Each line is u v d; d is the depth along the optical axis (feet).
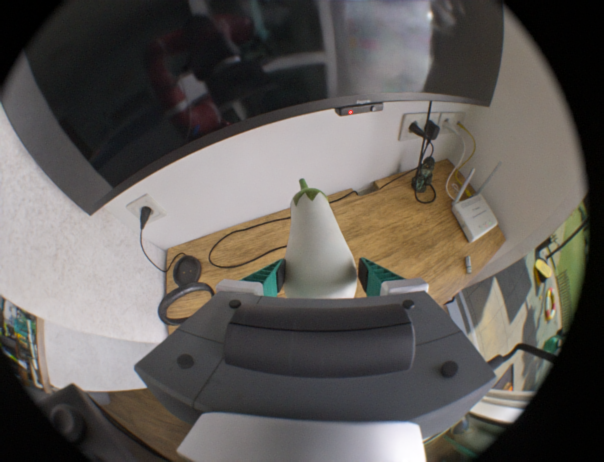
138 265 1.240
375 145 1.274
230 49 0.351
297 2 0.254
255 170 1.226
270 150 1.123
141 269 1.262
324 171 1.396
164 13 0.185
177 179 1.088
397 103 0.966
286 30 0.332
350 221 1.459
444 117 1.056
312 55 0.411
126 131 0.425
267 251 1.448
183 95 0.421
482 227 0.984
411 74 0.469
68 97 0.196
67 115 0.238
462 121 1.098
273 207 1.606
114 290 0.879
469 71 0.377
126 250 1.148
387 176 1.646
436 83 0.491
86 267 0.690
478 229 0.992
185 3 0.184
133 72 0.289
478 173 1.213
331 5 0.262
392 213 1.412
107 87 0.275
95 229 0.857
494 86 0.389
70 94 0.195
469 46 0.243
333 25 0.324
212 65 0.376
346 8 0.267
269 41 0.355
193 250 1.602
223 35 0.309
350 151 1.280
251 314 0.173
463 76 0.418
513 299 1.404
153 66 0.307
